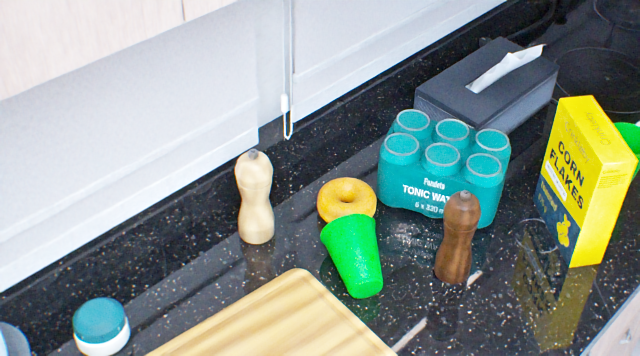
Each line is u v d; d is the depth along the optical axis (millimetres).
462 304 1164
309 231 1244
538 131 1495
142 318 1090
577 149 1169
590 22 1814
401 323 1127
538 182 1317
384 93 1475
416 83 1550
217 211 1254
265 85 1276
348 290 1134
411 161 1237
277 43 1249
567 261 1240
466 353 1100
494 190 1227
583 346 1128
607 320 1169
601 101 1581
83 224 1062
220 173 1221
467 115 1365
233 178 1245
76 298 1101
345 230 1153
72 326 1070
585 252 1223
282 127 1320
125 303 1106
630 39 1774
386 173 1252
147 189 1124
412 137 1263
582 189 1167
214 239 1212
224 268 1171
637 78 1657
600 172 1109
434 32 1533
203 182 1203
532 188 1372
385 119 1477
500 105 1396
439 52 1561
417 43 1504
